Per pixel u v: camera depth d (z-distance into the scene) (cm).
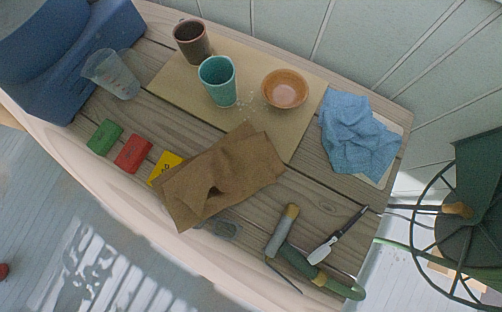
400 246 52.4
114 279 103.9
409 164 71.4
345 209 39.6
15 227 110.9
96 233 111.6
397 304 98.0
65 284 101.5
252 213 39.7
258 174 38.5
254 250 37.6
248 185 39.3
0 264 100.7
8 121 103.2
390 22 31.7
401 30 31.7
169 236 38.4
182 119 45.7
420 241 108.0
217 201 37.5
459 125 41.6
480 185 34.9
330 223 38.9
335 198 40.3
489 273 27.0
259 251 37.6
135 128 45.2
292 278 36.0
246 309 100.1
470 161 40.3
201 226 37.5
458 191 40.2
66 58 36.6
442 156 55.5
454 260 36.7
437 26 27.5
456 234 37.1
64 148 44.0
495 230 29.0
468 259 31.4
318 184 41.1
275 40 52.1
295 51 52.1
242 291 35.5
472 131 40.3
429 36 29.5
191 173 36.1
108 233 111.7
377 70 43.1
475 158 39.1
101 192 41.0
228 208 40.2
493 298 94.6
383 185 40.5
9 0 34.0
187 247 37.8
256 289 35.6
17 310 95.6
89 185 41.4
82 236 110.8
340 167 41.4
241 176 40.2
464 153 43.2
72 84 40.4
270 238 38.3
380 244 108.6
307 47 48.6
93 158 43.2
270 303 34.8
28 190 118.8
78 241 109.8
